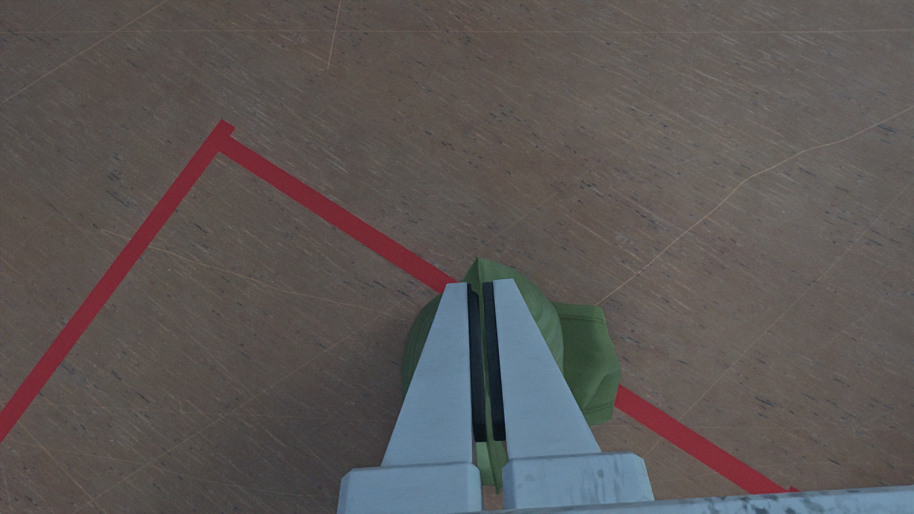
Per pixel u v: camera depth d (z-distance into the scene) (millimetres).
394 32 579
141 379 519
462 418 98
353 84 569
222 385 514
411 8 583
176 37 590
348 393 507
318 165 553
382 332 517
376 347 514
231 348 521
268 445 502
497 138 550
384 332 517
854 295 503
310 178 551
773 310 504
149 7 599
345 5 588
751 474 477
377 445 497
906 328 495
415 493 86
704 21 564
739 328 502
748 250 515
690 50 558
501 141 549
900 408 482
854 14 557
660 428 488
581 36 567
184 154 563
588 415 491
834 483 472
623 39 564
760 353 497
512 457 91
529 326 114
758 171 530
